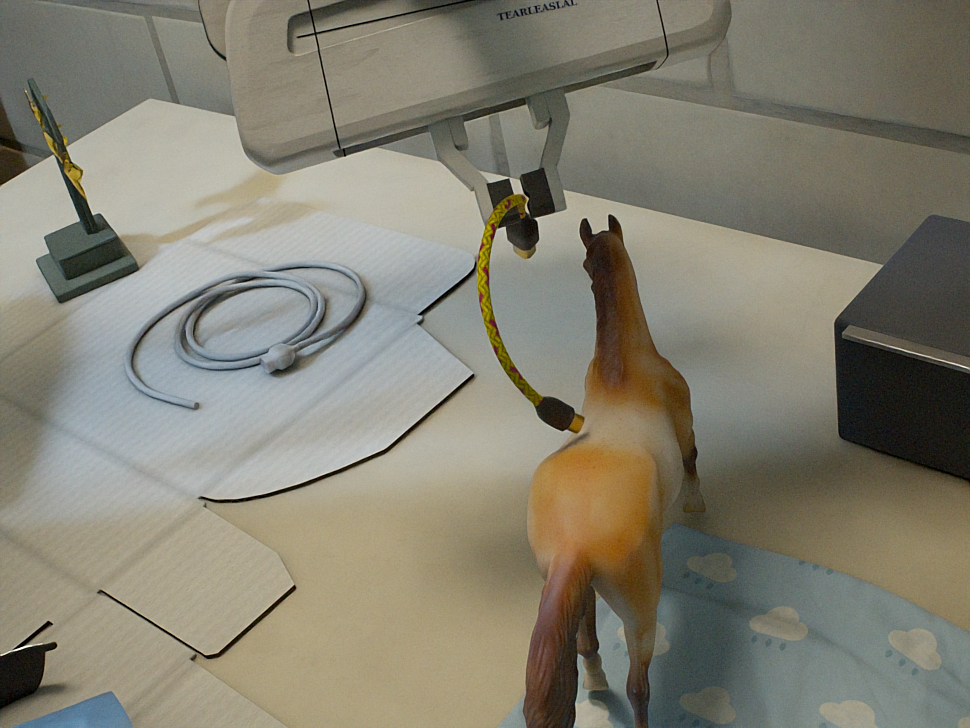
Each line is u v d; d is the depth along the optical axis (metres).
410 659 0.617
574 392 0.756
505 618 0.627
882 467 0.660
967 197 0.770
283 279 0.906
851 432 0.672
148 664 0.640
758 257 0.831
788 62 0.798
